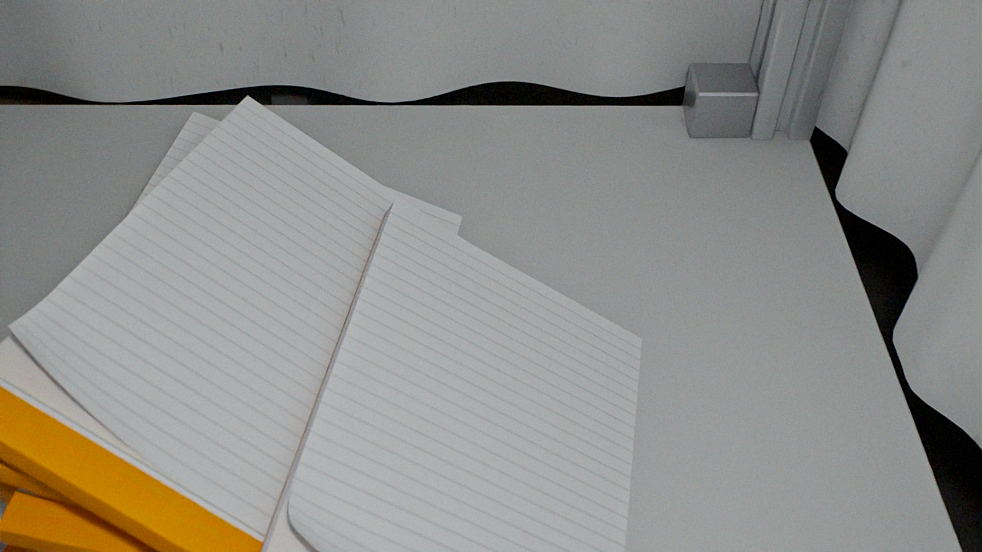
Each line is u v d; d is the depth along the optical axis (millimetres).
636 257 549
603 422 446
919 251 542
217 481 349
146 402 353
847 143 615
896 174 539
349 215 455
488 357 431
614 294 528
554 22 629
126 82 642
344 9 607
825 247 555
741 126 618
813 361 496
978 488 1357
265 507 352
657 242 557
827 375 489
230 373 377
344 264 436
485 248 554
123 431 339
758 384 485
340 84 653
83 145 620
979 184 418
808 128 616
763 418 471
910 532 428
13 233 562
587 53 637
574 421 437
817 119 632
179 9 614
